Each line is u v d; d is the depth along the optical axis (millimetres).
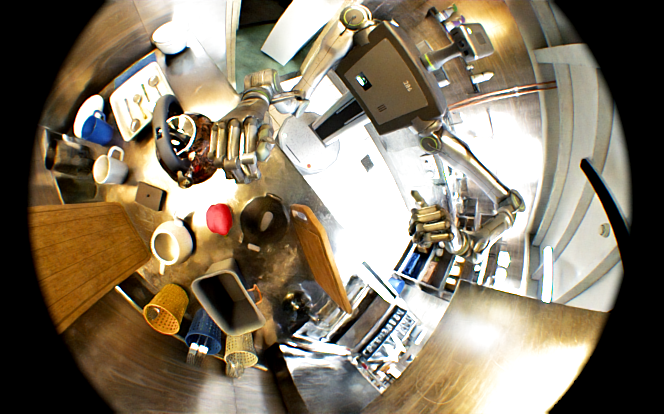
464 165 380
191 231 306
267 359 377
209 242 336
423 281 1791
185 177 209
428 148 447
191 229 307
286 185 458
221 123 157
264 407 140
